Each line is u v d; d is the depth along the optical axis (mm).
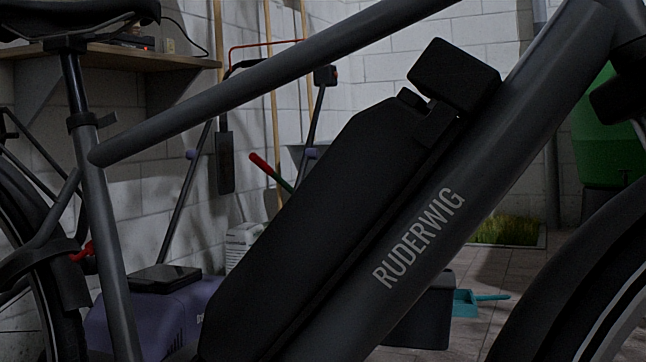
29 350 1816
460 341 1901
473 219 534
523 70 522
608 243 426
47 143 1934
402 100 576
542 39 517
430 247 546
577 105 3298
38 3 879
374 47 4472
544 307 429
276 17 3477
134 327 760
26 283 940
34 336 1836
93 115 851
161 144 2442
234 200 2912
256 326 627
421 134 550
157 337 1464
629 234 432
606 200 3159
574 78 495
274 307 618
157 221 2386
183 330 1520
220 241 2779
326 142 3351
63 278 814
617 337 418
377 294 566
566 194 3657
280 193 3091
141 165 2325
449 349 1842
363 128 591
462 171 537
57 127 1975
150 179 2366
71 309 797
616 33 479
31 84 1787
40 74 1766
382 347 1914
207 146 2735
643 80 468
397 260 559
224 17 2954
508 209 3877
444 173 551
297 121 3628
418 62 561
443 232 541
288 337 614
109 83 2203
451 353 1807
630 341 1716
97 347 1547
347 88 4496
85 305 808
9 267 820
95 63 1982
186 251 2542
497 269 2775
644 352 1616
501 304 2242
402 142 566
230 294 650
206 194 2702
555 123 507
